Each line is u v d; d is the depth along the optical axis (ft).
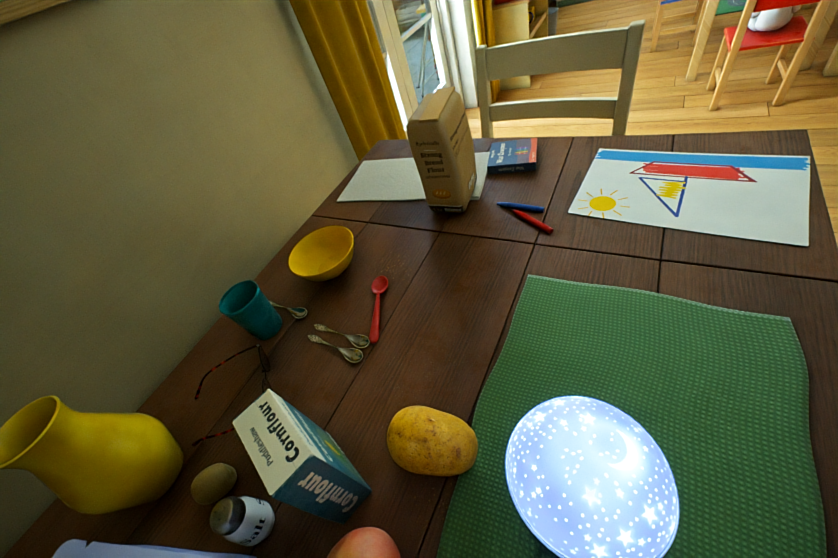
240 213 3.822
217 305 3.772
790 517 0.992
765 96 5.945
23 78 2.345
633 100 7.016
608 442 0.842
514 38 8.068
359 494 1.294
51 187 2.535
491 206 2.287
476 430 1.384
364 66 4.459
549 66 2.822
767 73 6.338
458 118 1.984
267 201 4.087
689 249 1.659
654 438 1.203
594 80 8.018
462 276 1.958
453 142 1.962
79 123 2.604
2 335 2.458
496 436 1.349
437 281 1.987
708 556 0.986
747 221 1.664
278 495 0.978
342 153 5.004
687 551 1.003
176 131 3.152
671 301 1.503
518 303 1.722
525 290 1.760
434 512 1.253
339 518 1.265
